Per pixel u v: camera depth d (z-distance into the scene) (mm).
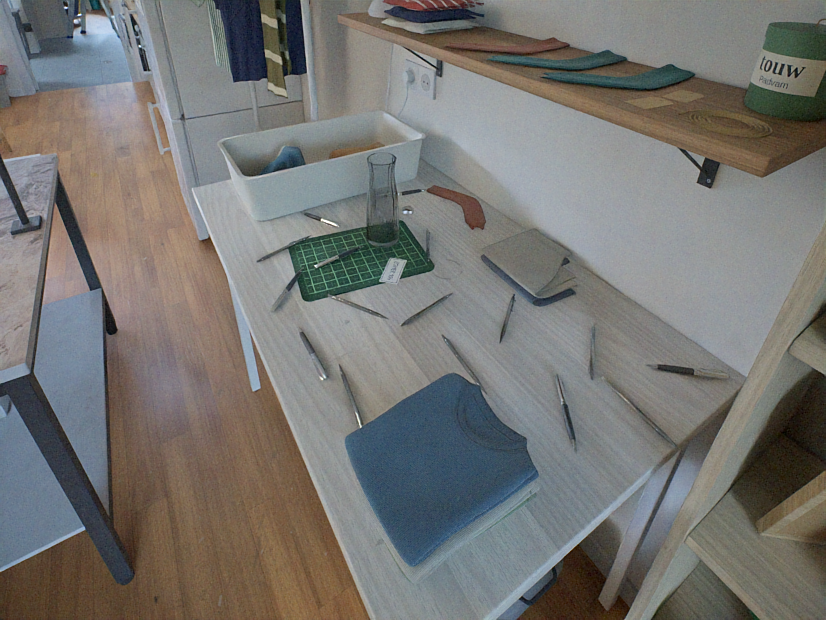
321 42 2056
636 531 1000
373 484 566
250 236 1127
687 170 793
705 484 565
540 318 900
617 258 961
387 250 1080
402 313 906
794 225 677
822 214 646
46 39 7047
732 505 646
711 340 828
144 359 1822
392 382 766
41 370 1482
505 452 607
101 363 1510
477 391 691
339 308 915
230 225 1168
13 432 1298
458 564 545
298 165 1270
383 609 507
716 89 681
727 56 700
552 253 1040
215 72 2164
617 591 1109
